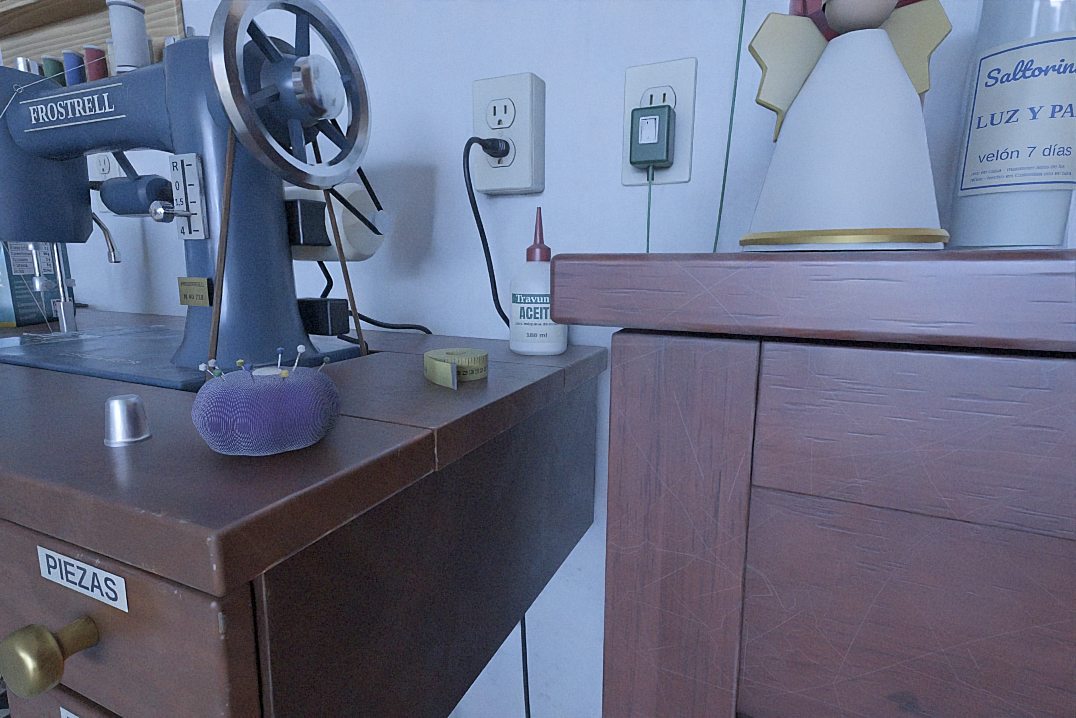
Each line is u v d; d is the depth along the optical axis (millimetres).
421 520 292
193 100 408
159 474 229
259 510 197
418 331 720
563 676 706
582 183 595
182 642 204
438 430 291
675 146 544
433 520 303
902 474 150
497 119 586
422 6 644
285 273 469
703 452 172
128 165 574
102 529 208
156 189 588
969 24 443
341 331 523
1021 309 123
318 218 493
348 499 234
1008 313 124
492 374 425
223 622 196
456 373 374
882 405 150
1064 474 136
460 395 360
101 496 209
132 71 452
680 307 153
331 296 775
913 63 184
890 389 148
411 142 679
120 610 219
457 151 654
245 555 191
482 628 366
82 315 847
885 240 160
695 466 174
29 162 541
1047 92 344
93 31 882
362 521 250
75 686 244
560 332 508
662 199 562
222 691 199
